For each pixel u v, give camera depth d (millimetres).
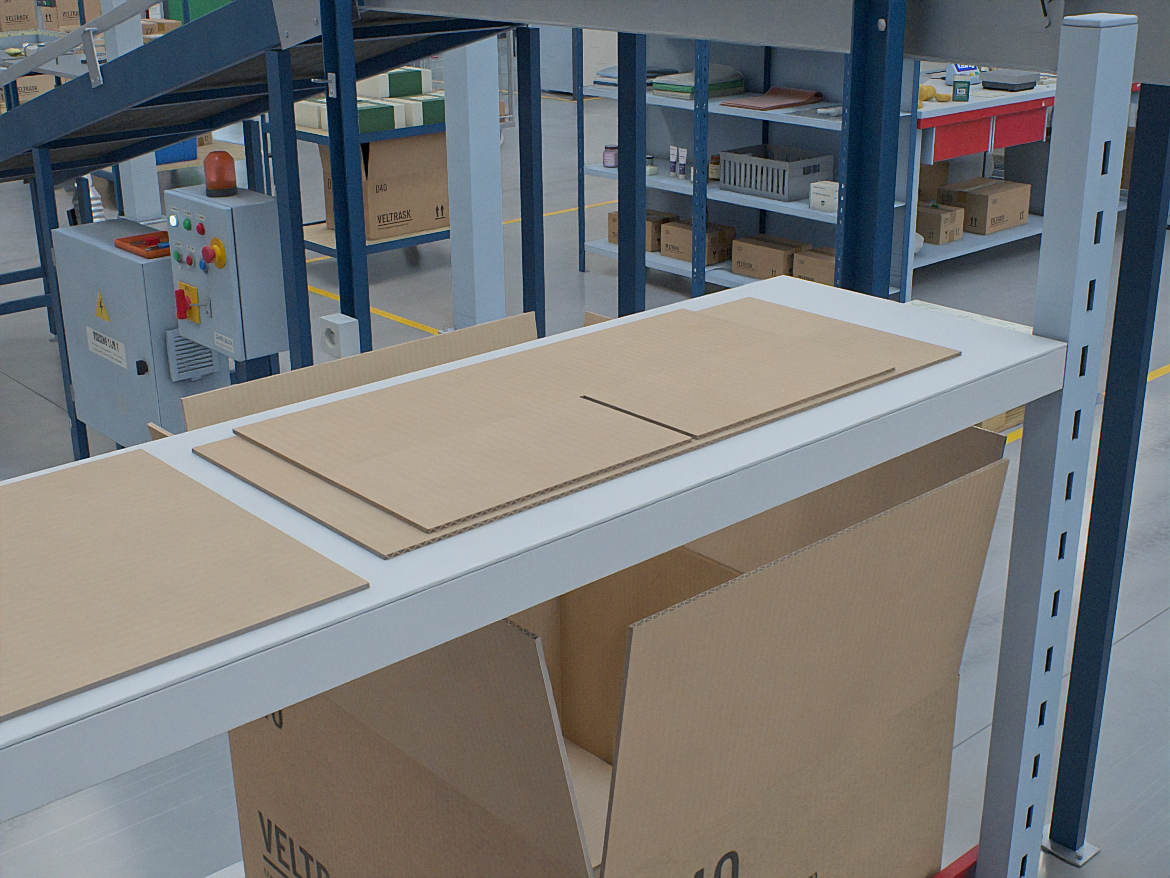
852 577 989
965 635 1149
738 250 6561
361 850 1164
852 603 1003
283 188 3089
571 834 915
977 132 6460
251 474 814
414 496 775
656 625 854
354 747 1128
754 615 923
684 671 894
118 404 3958
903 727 1132
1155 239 2413
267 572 697
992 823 1206
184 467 833
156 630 643
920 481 1190
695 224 6550
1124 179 8226
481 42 5746
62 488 797
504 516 762
